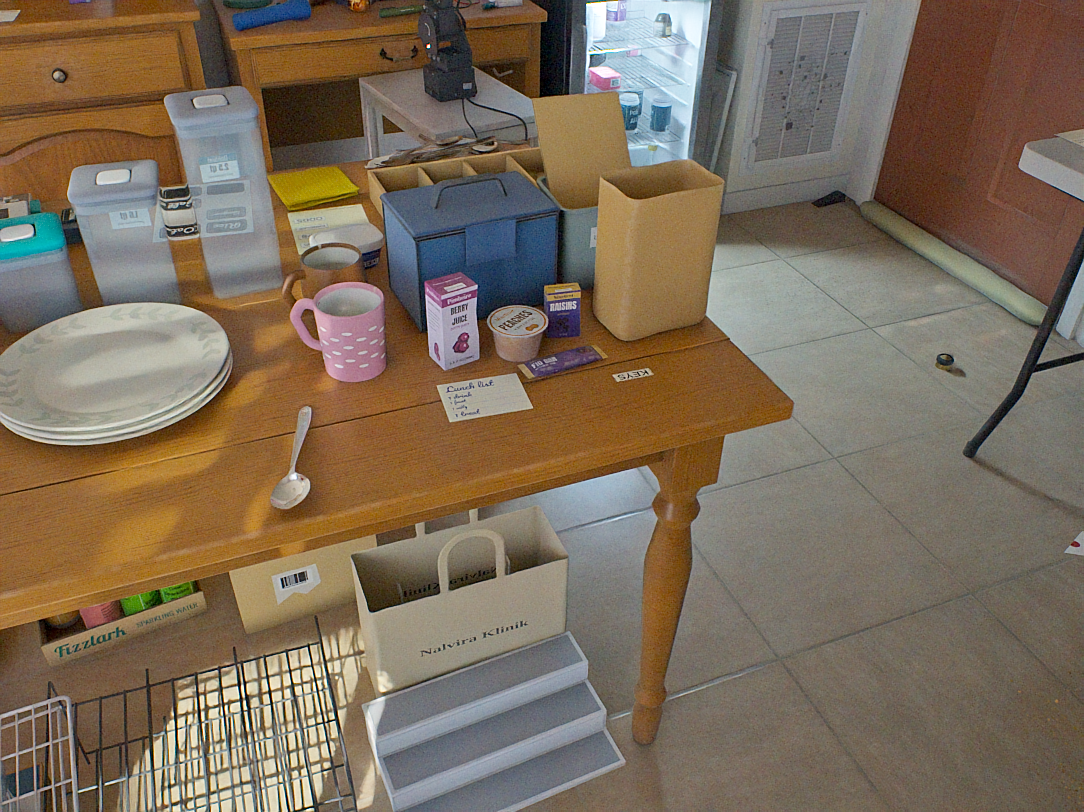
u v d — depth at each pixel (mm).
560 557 1597
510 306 1199
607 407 1103
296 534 944
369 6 2504
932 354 2593
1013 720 1642
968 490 2134
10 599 860
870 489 2132
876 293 2865
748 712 1647
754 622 1812
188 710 1631
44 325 1153
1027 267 2767
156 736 1589
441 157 1651
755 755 1579
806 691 1685
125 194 1155
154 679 1682
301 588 1756
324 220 1493
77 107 2303
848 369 2526
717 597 1862
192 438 1044
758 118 3119
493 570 1704
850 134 3319
